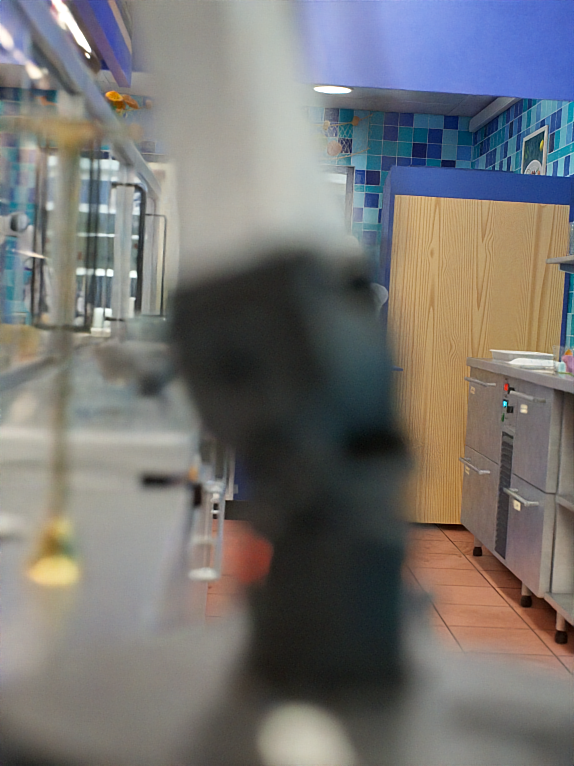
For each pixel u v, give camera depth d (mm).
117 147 2816
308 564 375
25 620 611
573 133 5770
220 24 393
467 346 5691
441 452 5720
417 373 5688
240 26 390
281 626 380
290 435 365
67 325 711
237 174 388
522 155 6735
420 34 3927
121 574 725
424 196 5631
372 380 396
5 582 689
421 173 5623
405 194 5626
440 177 5628
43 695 394
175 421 1239
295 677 381
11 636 581
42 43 1696
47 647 566
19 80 1964
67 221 707
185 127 400
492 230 5658
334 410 374
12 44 1547
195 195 395
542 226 5668
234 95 391
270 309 376
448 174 5629
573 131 5772
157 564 758
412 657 395
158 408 1378
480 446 4892
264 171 383
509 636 3902
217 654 451
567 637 3852
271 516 383
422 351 5682
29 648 563
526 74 3953
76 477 1087
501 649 3742
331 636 375
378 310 417
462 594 4457
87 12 2892
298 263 371
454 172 5630
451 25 3930
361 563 375
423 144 8230
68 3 3159
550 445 3850
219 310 386
